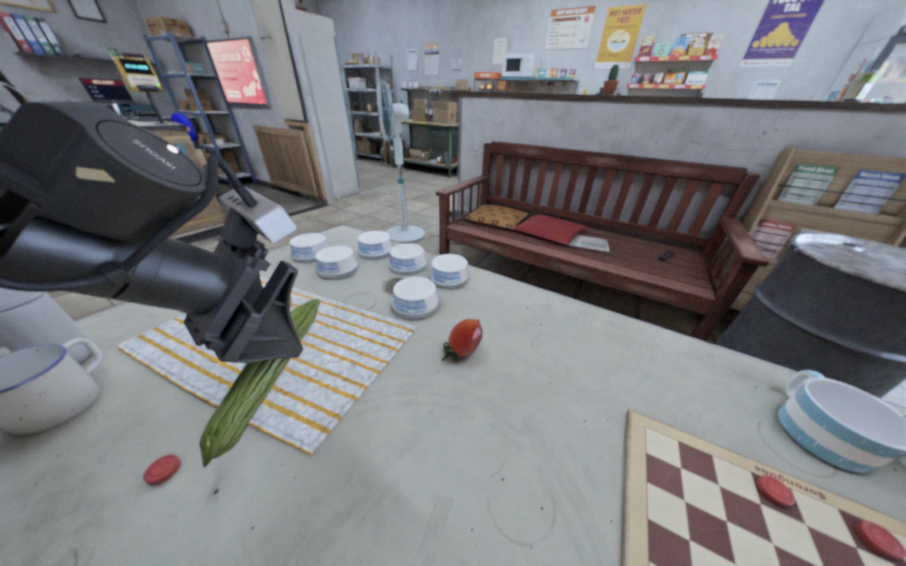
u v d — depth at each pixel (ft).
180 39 10.644
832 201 4.703
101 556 0.907
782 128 4.783
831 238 3.678
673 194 5.952
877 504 1.111
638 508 1.042
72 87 11.304
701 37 9.916
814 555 0.949
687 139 5.454
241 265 0.813
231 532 0.968
